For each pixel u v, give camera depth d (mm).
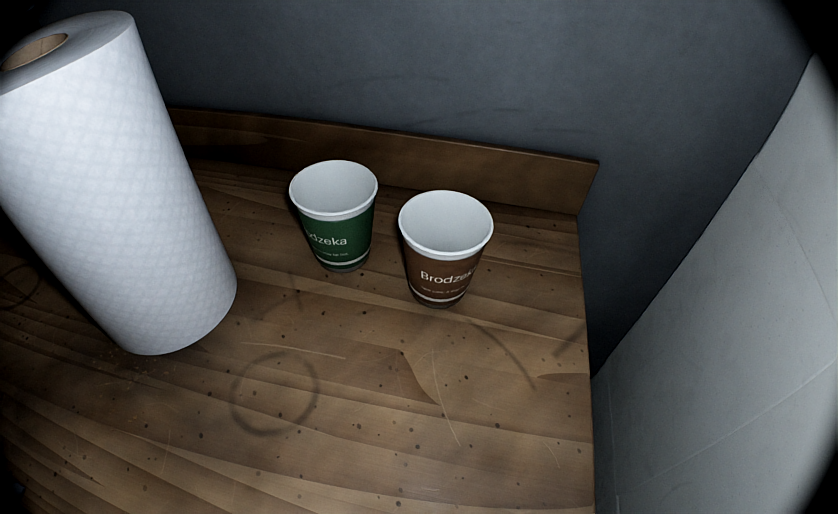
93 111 189
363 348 335
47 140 179
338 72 399
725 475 278
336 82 407
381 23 355
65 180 197
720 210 353
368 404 304
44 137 177
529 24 329
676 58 319
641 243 474
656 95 347
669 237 458
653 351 438
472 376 321
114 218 228
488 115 400
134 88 210
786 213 263
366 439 286
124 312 277
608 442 503
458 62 367
